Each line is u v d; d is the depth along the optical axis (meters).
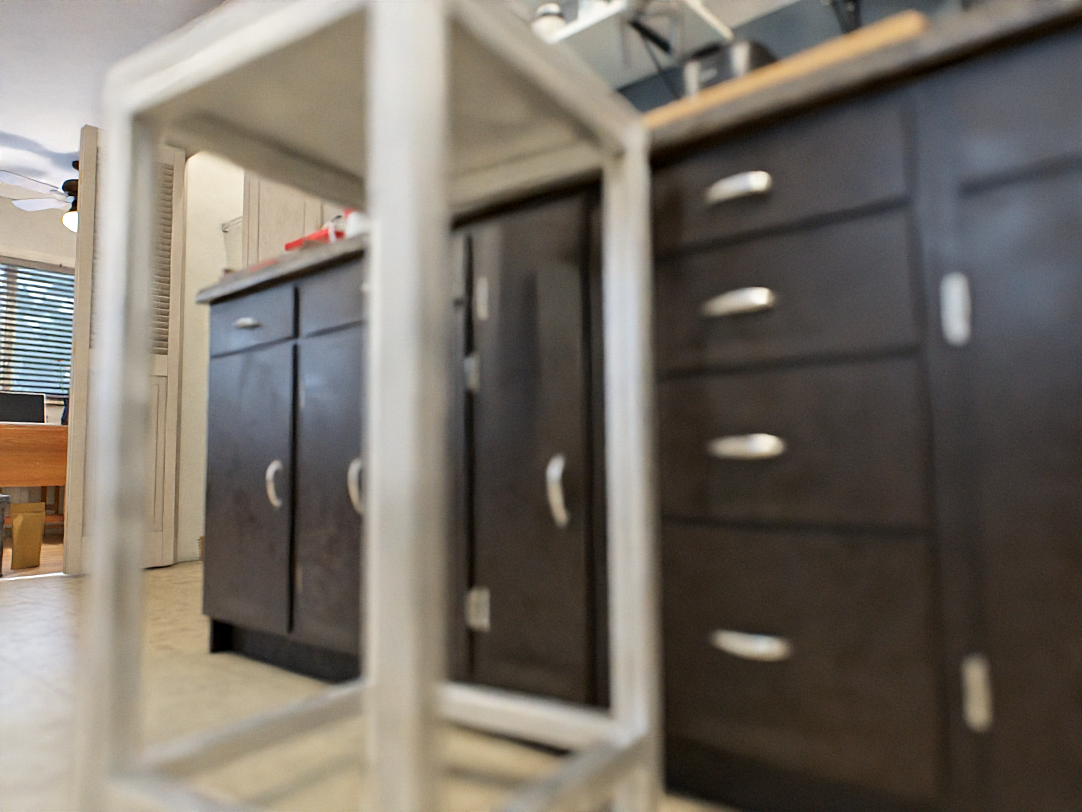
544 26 1.697
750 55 1.285
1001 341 0.740
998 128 0.751
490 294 1.221
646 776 0.879
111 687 0.772
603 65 1.728
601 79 1.791
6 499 3.247
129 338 0.807
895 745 0.783
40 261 5.778
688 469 0.962
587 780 0.765
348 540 1.443
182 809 0.694
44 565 3.640
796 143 0.890
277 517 1.619
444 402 1.281
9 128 4.513
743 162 0.935
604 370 1.072
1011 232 0.739
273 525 1.628
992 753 0.726
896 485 0.796
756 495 0.900
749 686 0.892
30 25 3.475
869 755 0.800
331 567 1.475
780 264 0.895
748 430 0.911
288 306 1.636
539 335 1.145
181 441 3.764
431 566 0.577
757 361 0.908
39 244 5.781
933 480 0.782
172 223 3.587
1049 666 0.700
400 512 0.564
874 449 0.813
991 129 0.756
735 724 0.901
